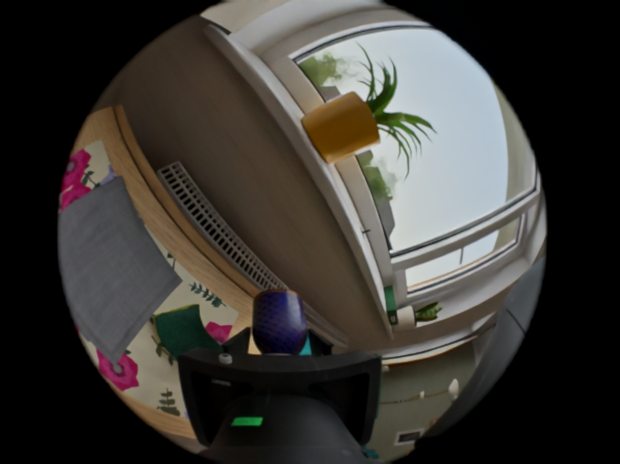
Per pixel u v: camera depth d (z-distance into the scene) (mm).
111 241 81
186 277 171
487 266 410
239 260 321
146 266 120
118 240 90
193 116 194
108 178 79
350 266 366
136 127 194
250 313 246
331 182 212
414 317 556
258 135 215
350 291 437
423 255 449
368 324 601
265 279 363
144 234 125
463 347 890
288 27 108
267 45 154
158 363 81
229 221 352
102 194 70
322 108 176
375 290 349
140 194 130
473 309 437
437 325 578
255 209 314
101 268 61
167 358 95
